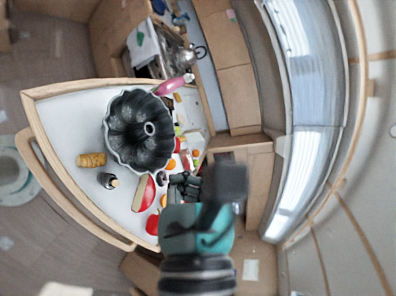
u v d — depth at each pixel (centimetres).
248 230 172.5
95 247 41.2
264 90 71.2
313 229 47.1
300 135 51.1
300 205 67.4
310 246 42.1
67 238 24.4
